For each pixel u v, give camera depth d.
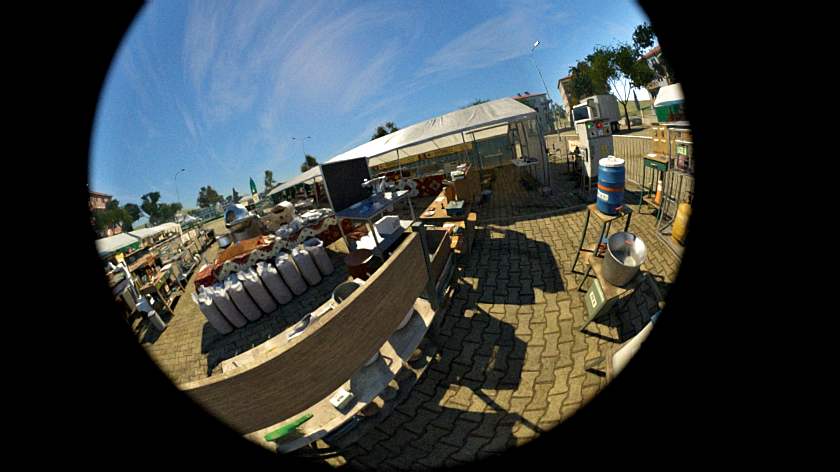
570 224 1.106
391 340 0.383
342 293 0.659
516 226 1.852
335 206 2.539
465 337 0.641
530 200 2.368
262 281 1.283
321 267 1.932
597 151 0.883
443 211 1.726
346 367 0.133
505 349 0.354
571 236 0.929
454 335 0.700
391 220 2.791
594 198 0.999
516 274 1.043
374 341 0.219
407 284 0.370
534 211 1.950
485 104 4.376
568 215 1.278
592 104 0.780
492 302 0.880
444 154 8.132
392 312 0.295
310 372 0.079
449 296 1.050
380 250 2.041
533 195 2.490
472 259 1.629
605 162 0.311
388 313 0.283
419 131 5.122
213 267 0.829
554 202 1.812
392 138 6.240
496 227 2.096
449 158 8.115
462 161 7.713
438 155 8.340
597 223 0.669
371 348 0.204
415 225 0.473
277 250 1.745
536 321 0.416
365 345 0.197
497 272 1.223
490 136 6.486
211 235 3.942
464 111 4.686
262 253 1.532
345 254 2.626
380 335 0.240
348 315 0.202
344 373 0.120
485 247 1.748
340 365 0.128
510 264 1.231
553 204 1.781
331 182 2.559
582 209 1.119
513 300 0.769
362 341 0.197
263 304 0.997
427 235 1.269
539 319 0.413
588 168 1.105
